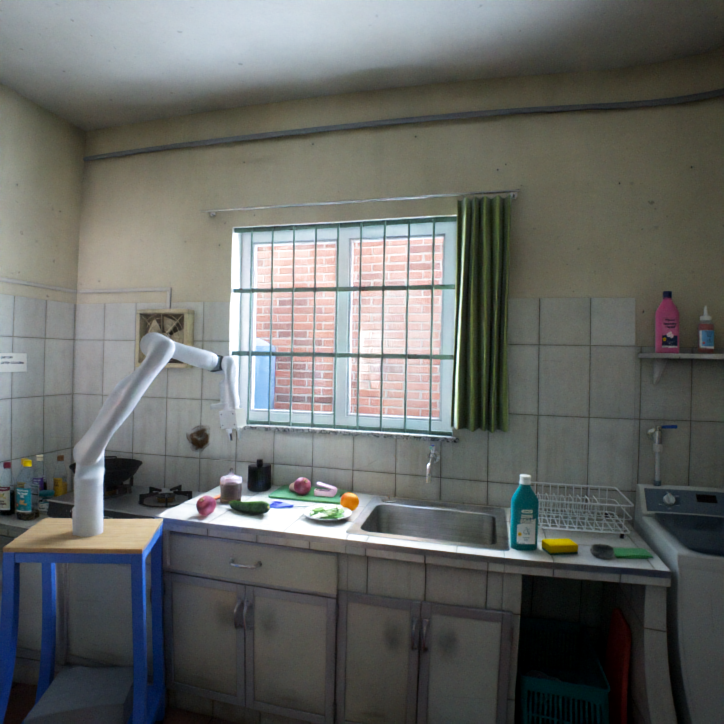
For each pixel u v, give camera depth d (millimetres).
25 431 2455
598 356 2069
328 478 2372
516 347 2156
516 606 1610
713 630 1474
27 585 2114
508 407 2112
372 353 2350
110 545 1600
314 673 1775
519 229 2167
